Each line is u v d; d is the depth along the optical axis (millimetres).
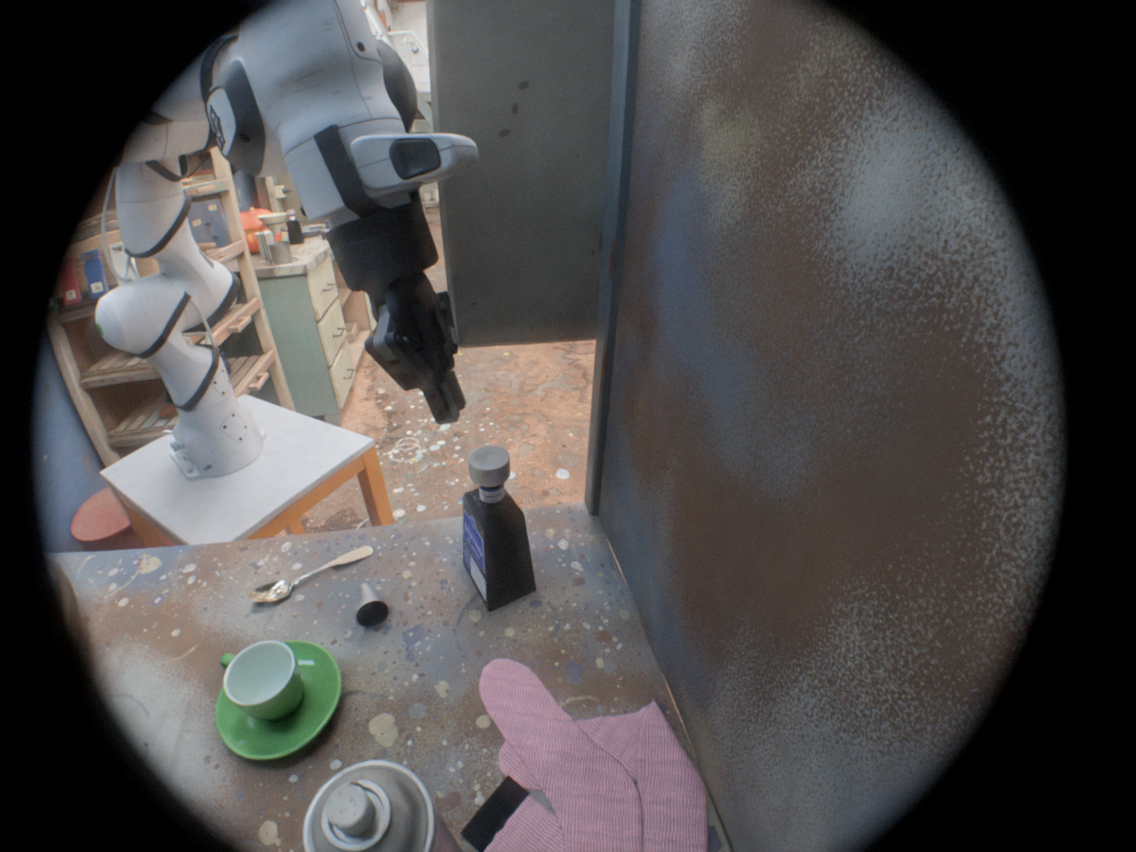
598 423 537
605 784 344
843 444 191
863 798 177
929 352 145
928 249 139
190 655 425
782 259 216
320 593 504
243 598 491
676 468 363
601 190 426
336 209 281
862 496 182
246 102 265
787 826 236
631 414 453
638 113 355
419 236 316
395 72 345
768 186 217
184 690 392
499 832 314
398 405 2572
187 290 696
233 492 802
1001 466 122
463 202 409
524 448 2223
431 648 452
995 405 122
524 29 340
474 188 404
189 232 663
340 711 392
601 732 381
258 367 1777
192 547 552
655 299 370
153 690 385
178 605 475
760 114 212
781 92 194
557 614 489
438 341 381
